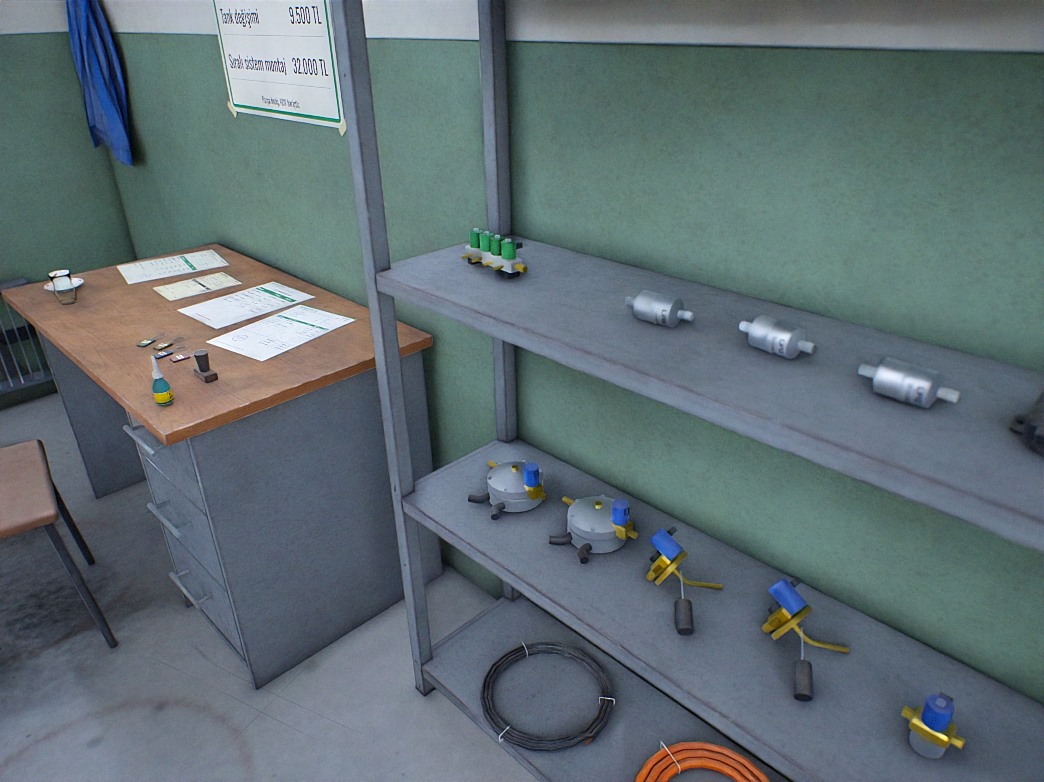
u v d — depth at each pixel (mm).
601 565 1324
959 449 757
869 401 850
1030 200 866
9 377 3033
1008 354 937
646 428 1431
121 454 2546
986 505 683
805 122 1019
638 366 945
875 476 752
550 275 1268
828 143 1007
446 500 1508
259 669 1794
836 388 880
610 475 1551
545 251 1391
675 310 1034
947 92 888
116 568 2219
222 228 2535
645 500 1501
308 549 1783
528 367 1622
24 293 2156
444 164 1591
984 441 769
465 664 1741
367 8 1597
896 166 956
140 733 1709
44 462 1912
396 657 1893
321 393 1667
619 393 1451
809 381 898
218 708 1766
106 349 1784
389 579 2014
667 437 1400
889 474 740
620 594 1259
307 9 1750
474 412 1830
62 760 1652
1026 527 664
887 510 1129
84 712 1764
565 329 1057
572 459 1622
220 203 2477
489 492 1481
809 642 1121
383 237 1286
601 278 1248
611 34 1190
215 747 1672
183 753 1661
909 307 1004
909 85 914
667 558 1230
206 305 2033
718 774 1480
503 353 1596
